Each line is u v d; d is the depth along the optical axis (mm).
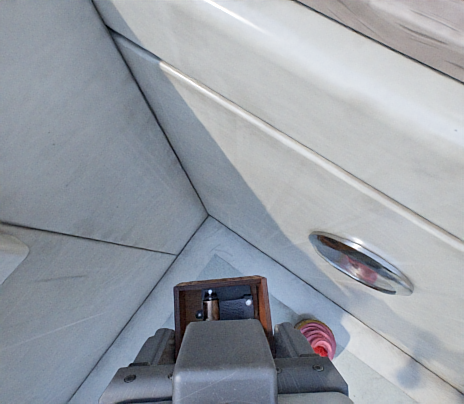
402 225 92
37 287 161
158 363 130
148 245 290
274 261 445
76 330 256
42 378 256
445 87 55
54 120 105
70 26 90
